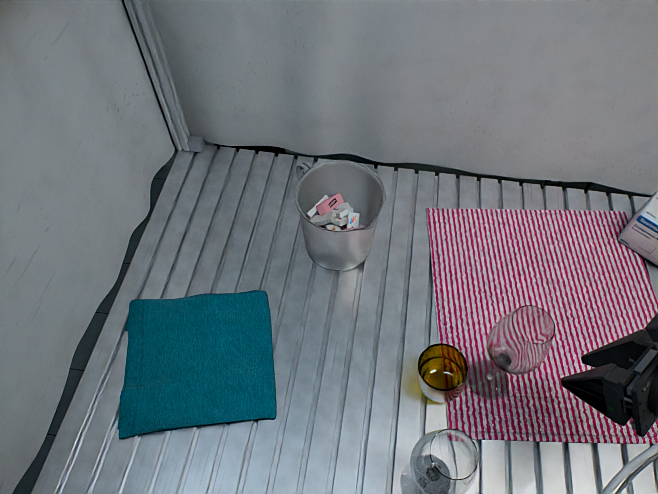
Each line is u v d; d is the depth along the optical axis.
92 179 0.876
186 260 1.015
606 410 0.621
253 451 0.823
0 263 0.692
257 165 1.149
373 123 1.069
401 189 1.112
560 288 0.977
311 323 0.942
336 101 1.034
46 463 0.814
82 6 0.795
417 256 1.020
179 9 0.916
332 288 0.995
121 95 0.946
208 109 1.101
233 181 1.124
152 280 0.991
